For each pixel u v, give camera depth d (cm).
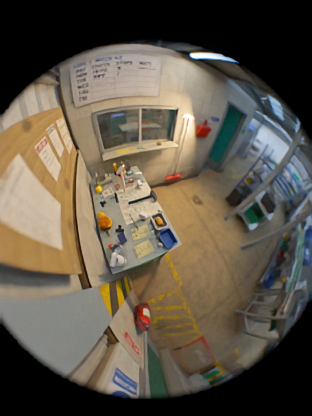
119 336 31.3
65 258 29.7
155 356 62.1
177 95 69.9
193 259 161.8
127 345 29.6
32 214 18.9
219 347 72.5
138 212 98.2
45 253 20.5
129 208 99.7
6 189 8.8
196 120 109.6
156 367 38.5
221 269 152.8
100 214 89.2
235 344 64.2
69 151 58.4
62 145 45.4
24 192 16.0
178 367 46.1
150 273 150.8
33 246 16.5
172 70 34.3
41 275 19.8
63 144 47.1
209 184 243.0
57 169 38.7
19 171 13.1
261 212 172.3
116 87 47.1
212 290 136.8
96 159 117.7
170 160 173.0
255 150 429.4
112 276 77.3
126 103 69.1
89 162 116.2
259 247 169.2
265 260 153.0
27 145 14.1
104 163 129.0
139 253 81.6
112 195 106.2
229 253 165.7
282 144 241.9
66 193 46.2
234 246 171.9
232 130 149.4
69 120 58.3
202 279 146.5
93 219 89.9
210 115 101.7
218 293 133.3
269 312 46.4
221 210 208.6
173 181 231.7
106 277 64.0
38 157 22.2
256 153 434.5
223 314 112.7
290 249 93.7
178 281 145.9
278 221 209.4
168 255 164.3
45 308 11.0
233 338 76.8
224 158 221.3
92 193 106.9
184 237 178.7
